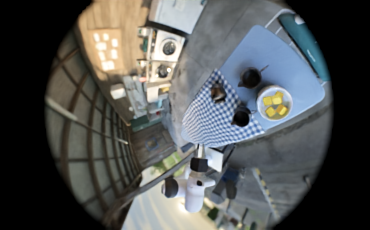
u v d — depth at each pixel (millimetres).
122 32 741
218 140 458
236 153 1252
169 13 626
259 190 835
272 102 158
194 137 679
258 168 887
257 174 901
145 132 4081
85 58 565
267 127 216
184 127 768
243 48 199
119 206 396
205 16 773
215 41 906
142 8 563
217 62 1045
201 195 192
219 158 750
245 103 273
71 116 370
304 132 318
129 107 2711
